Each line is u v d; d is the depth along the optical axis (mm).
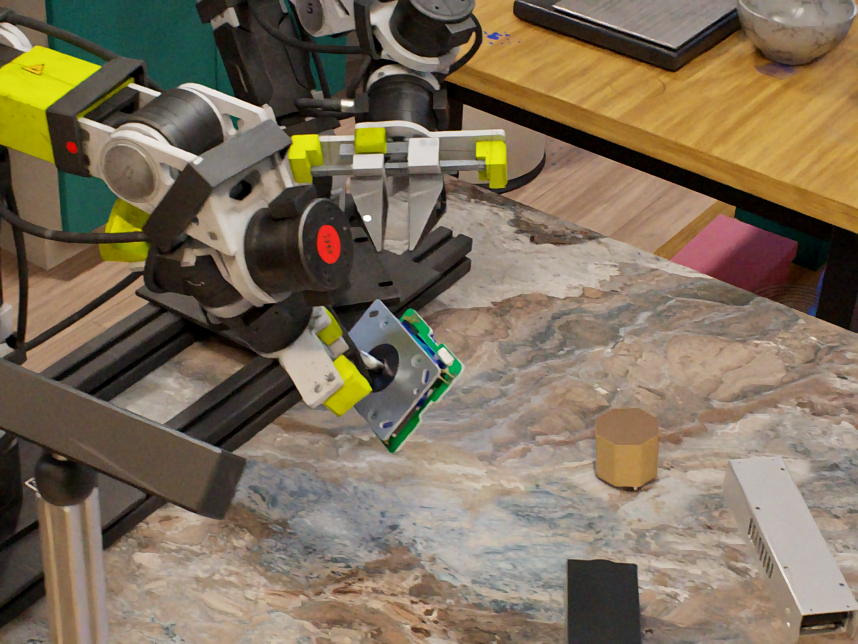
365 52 1403
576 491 1541
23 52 1176
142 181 1096
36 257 3222
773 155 1830
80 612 826
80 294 3163
